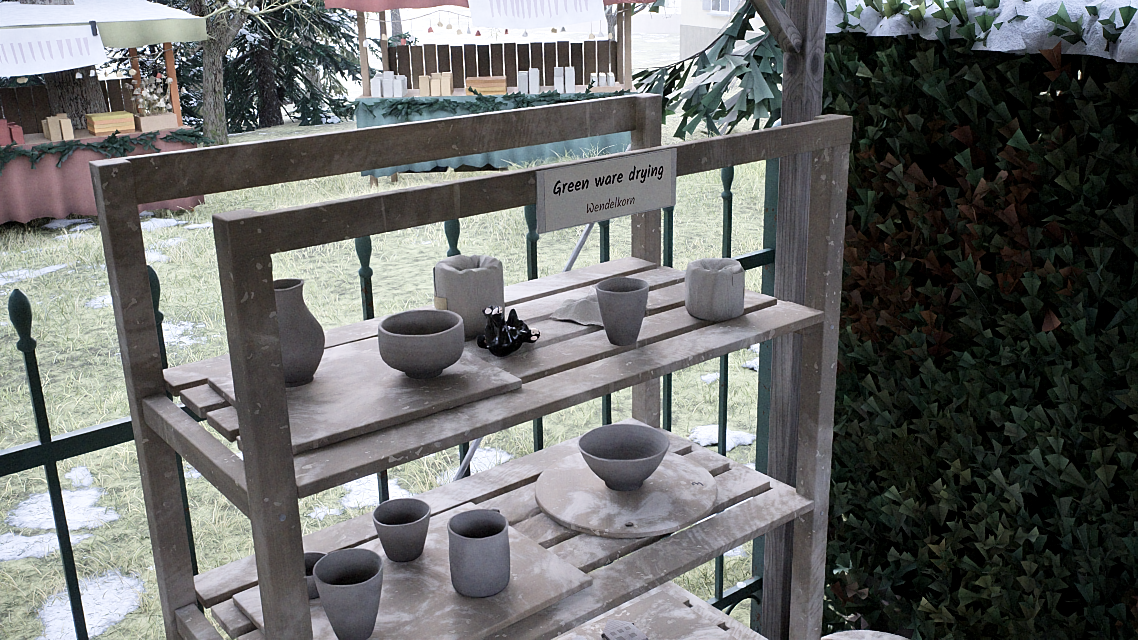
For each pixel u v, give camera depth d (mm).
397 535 1522
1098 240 1994
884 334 2489
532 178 1216
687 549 1589
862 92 2332
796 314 1613
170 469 1450
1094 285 1984
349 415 1259
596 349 1488
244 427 1088
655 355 1460
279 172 1476
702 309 1586
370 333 1574
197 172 1405
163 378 1415
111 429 1596
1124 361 1987
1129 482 2012
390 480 3863
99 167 1305
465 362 1417
